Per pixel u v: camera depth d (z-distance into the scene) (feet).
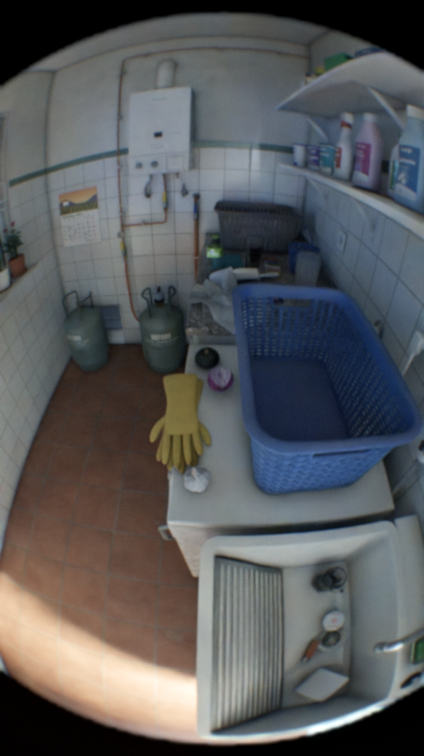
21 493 4.530
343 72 0.911
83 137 3.988
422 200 1.250
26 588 3.129
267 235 4.774
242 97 3.593
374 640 1.300
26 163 3.566
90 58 2.155
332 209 3.808
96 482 4.963
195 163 4.728
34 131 3.216
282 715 0.855
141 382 6.843
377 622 1.405
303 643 1.689
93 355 6.704
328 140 3.286
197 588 3.705
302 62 2.673
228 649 1.310
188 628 3.164
